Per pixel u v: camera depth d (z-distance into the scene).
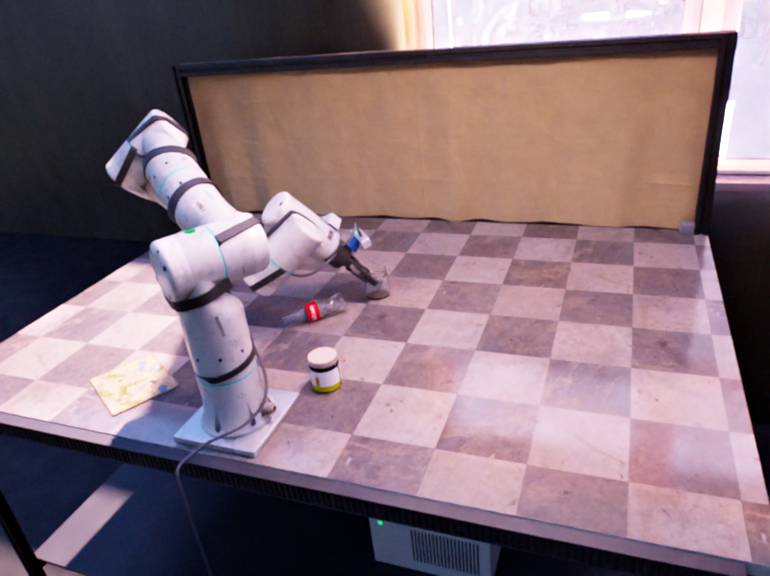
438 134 2.119
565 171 2.036
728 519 0.976
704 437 1.143
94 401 1.441
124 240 4.986
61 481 2.513
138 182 1.370
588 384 1.317
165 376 1.500
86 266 4.575
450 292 1.751
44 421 1.394
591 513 1.014
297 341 1.594
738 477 1.050
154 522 1.953
